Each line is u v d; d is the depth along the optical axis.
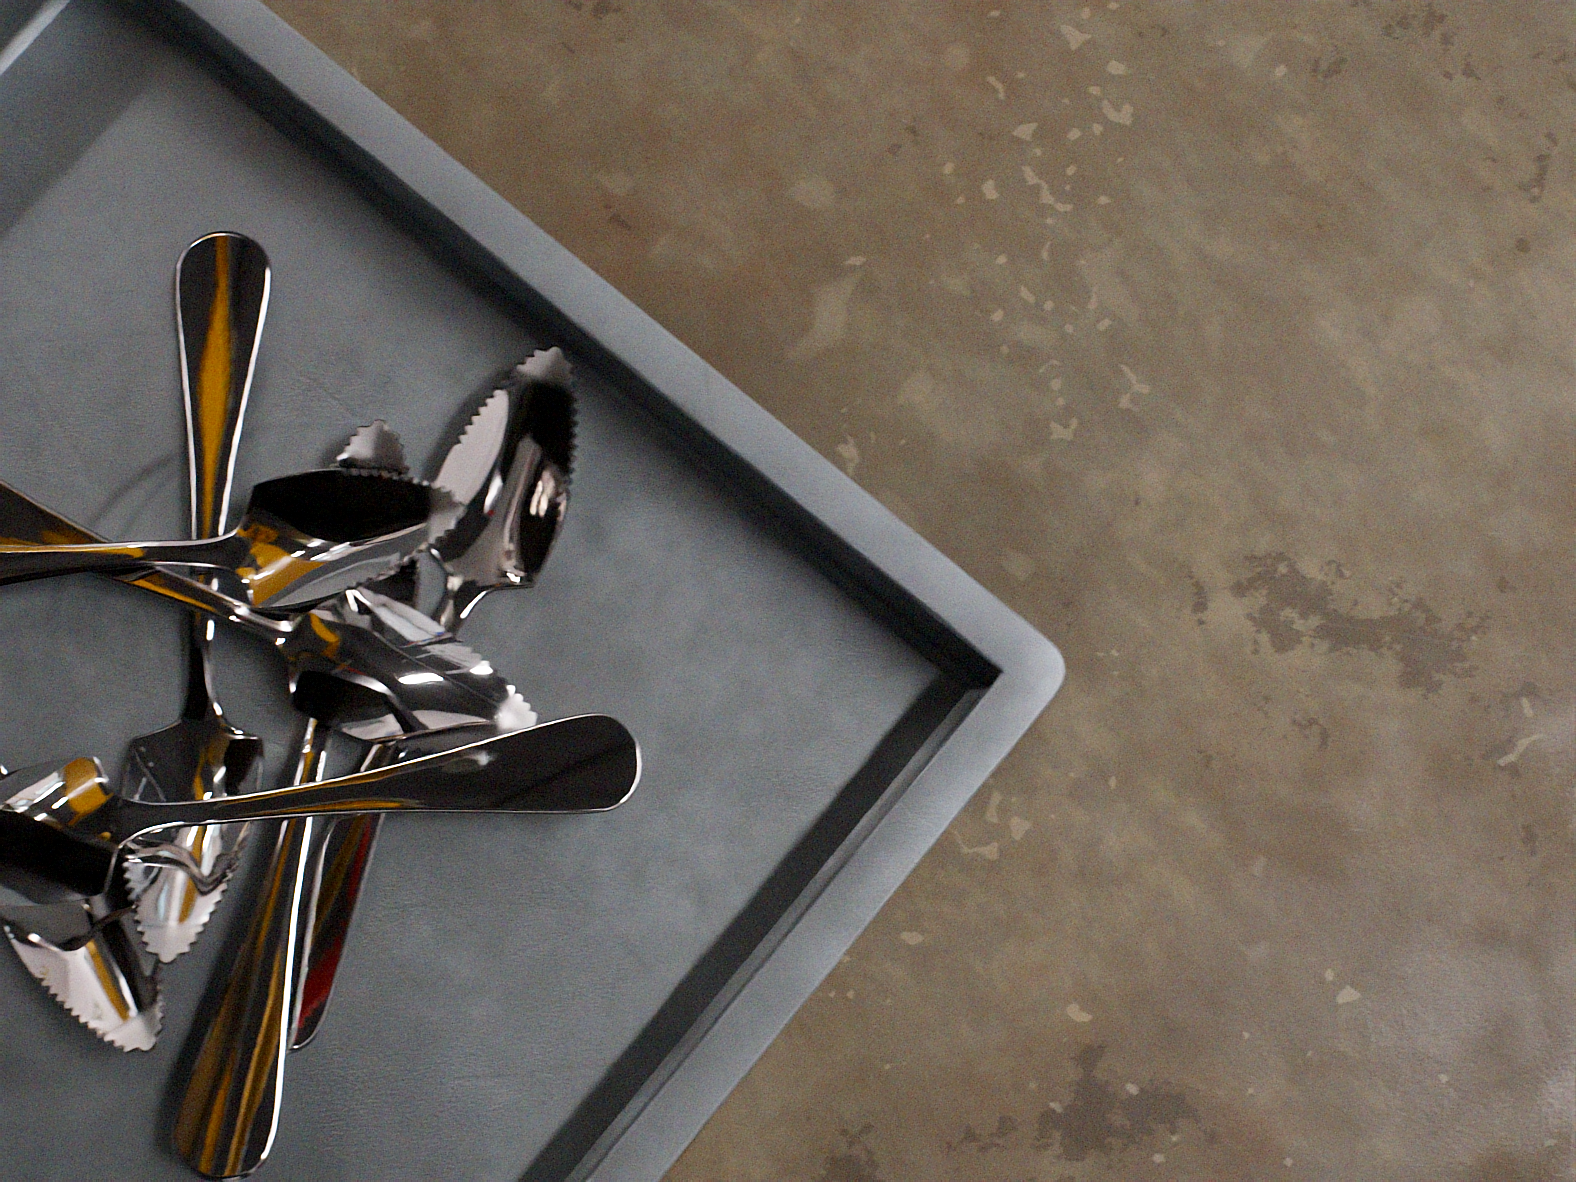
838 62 1.028
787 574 0.564
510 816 0.554
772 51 1.029
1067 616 0.989
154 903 0.536
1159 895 0.971
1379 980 0.966
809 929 0.521
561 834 0.553
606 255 1.013
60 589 0.562
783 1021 0.518
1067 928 0.968
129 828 0.535
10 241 0.576
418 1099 0.543
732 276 1.012
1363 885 0.972
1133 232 1.016
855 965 0.965
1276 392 1.005
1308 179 1.021
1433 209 1.019
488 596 0.562
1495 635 0.989
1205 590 0.991
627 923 0.550
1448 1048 0.962
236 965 0.536
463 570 0.562
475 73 1.026
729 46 1.029
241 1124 0.528
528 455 0.559
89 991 0.535
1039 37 1.030
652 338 0.543
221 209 0.577
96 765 0.540
